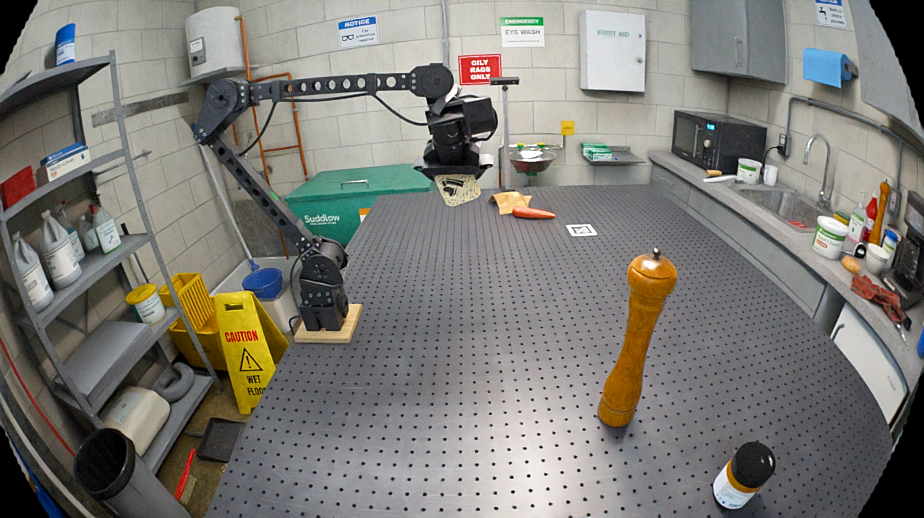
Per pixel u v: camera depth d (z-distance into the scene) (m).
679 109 2.029
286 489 0.458
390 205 1.575
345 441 0.546
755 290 0.804
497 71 2.026
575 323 0.785
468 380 0.662
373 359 0.728
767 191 1.433
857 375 0.448
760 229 1.191
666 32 1.818
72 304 1.106
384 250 1.181
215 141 0.612
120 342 1.160
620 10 1.795
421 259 1.108
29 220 0.840
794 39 1.173
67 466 0.800
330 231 1.876
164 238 1.812
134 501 0.733
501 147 2.195
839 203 1.106
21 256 0.658
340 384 0.666
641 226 1.218
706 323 0.724
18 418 0.344
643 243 1.101
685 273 0.920
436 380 0.668
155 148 1.701
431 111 0.628
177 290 1.795
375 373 0.691
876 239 0.753
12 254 0.563
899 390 0.355
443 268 1.050
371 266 1.089
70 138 1.059
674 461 0.449
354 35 1.956
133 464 0.786
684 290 0.850
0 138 0.542
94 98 1.173
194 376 1.667
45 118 0.860
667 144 2.141
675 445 0.474
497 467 0.493
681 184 1.848
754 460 0.337
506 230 1.257
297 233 0.715
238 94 0.566
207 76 1.686
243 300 1.496
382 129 2.220
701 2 1.580
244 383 1.567
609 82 1.871
